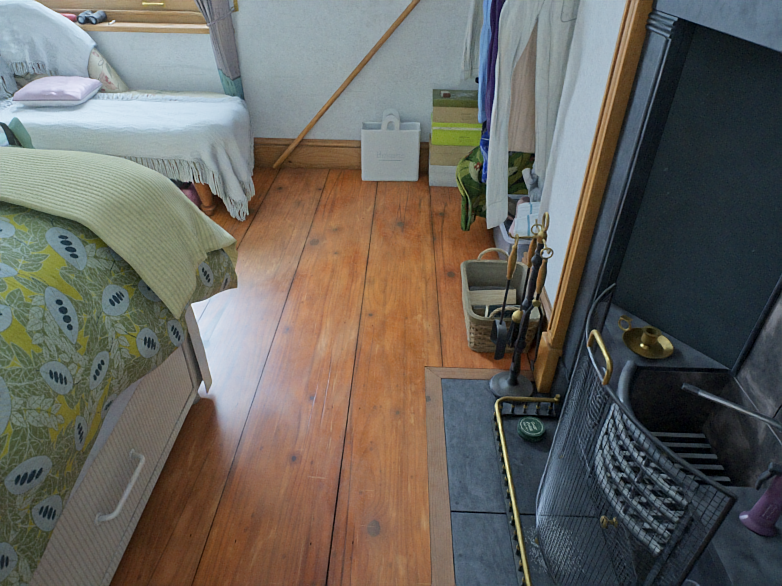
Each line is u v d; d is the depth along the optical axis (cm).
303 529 123.0
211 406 153.9
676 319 114.5
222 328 183.5
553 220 170.5
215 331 182.1
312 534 122.1
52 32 253.5
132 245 99.2
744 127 92.1
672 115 101.3
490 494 131.4
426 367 168.9
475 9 237.3
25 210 94.6
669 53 95.8
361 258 223.4
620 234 116.9
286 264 218.6
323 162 302.4
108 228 96.4
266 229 243.2
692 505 83.0
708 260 104.7
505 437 146.2
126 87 275.2
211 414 151.4
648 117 102.5
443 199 273.1
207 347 175.1
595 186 123.2
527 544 120.9
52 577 88.1
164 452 129.8
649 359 110.4
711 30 91.4
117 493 108.1
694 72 95.7
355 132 294.2
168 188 118.7
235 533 121.9
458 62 271.8
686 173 102.7
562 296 143.8
